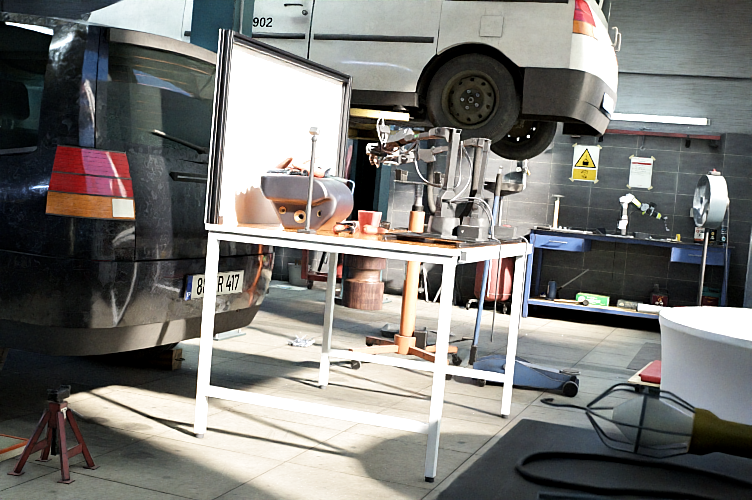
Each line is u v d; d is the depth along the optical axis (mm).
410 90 6895
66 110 3790
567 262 9841
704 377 2906
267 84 4351
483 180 4512
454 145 4006
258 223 4398
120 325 3933
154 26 7588
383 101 6989
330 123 5057
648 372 5912
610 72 7246
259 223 4407
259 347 6383
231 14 6457
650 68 9457
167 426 4165
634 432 1104
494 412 5017
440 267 10302
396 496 3475
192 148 6587
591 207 9743
